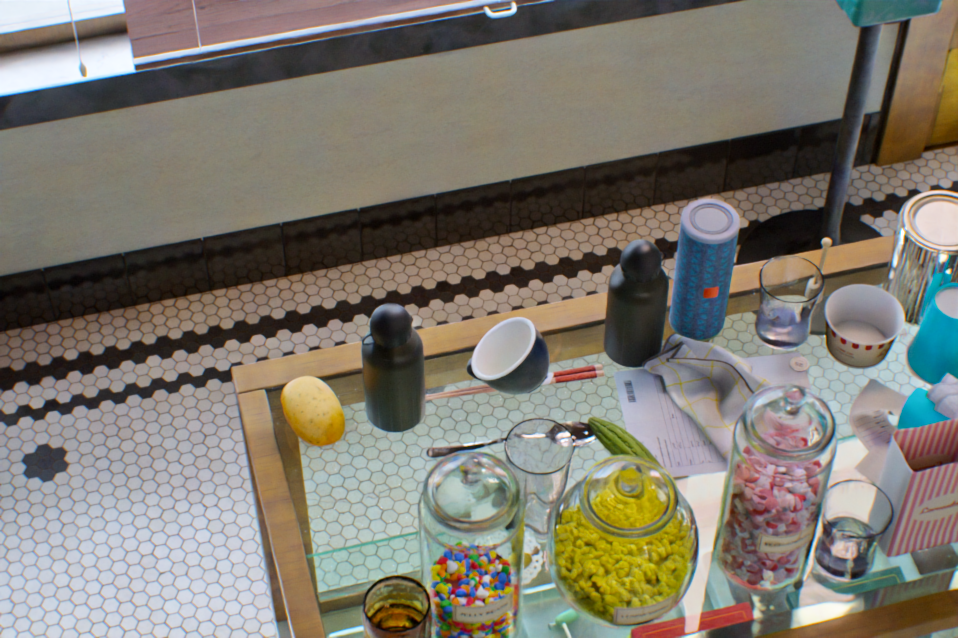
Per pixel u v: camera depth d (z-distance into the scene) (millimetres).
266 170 3411
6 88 3113
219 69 3187
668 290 2181
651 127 3601
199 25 3048
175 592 3154
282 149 3381
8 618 3116
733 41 3481
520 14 3277
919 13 3049
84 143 3241
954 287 2199
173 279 3554
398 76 3321
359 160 3456
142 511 3264
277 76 3235
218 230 3496
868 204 3780
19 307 3498
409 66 3310
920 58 3629
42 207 3329
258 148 3363
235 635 3098
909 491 1968
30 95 3117
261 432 2182
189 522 3250
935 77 3684
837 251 2381
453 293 3611
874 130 3775
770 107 3648
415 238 3651
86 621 3114
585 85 3465
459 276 3641
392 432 2182
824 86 3644
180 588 3159
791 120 3694
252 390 2225
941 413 2106
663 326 2224
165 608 3132
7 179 3255
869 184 3818
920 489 1968
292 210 3509
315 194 3493
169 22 3042
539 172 3613
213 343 3523
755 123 3672
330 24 3118
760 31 3480
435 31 3254
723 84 3563
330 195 3506
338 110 3345
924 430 1989
